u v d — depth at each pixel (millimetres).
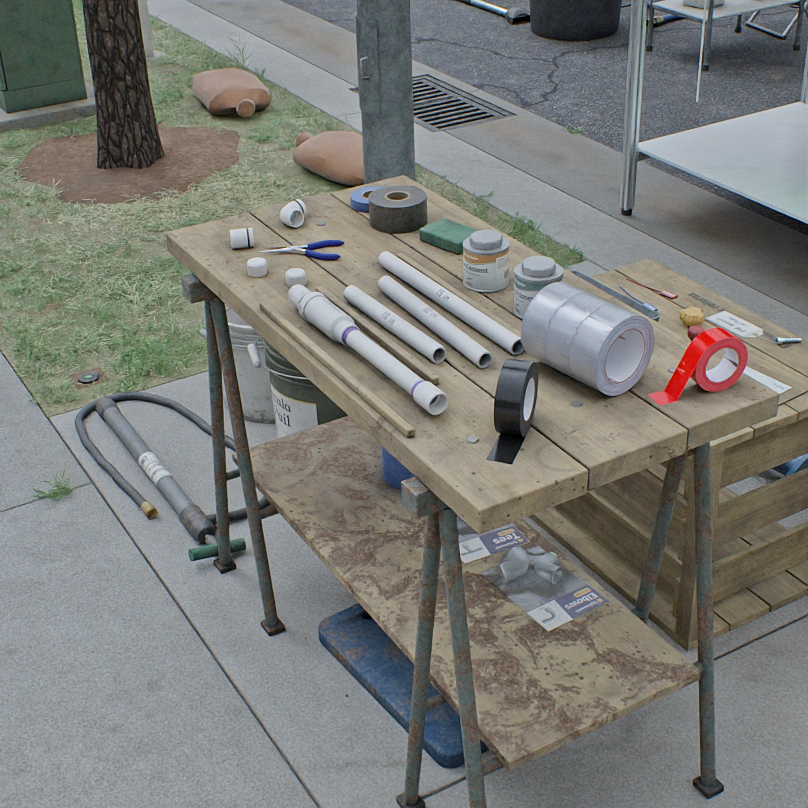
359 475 2528
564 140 4986
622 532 2621
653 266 2866
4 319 3798
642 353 1803
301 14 6756
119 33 4607
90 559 2775
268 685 2426
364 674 2394
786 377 2430
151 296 3911
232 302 2140
